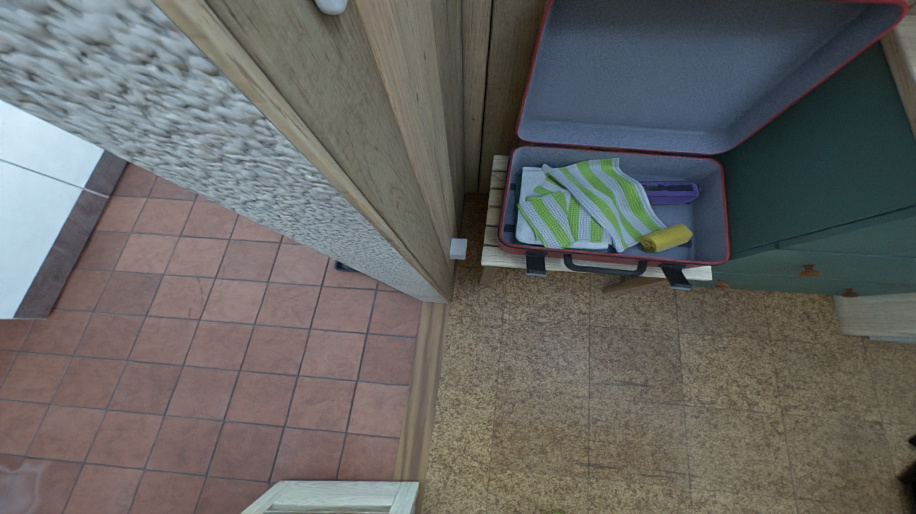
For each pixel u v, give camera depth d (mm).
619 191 700
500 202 751
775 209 603
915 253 555
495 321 1115
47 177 1105
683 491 948
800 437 982
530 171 732
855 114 490
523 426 1012
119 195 1314
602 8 463
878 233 477
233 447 1017
